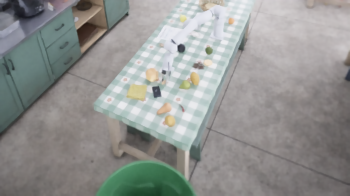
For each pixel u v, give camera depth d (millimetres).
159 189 2036
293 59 3721
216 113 3117
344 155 2653
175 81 2529
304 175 2528
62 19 3414
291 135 2849
